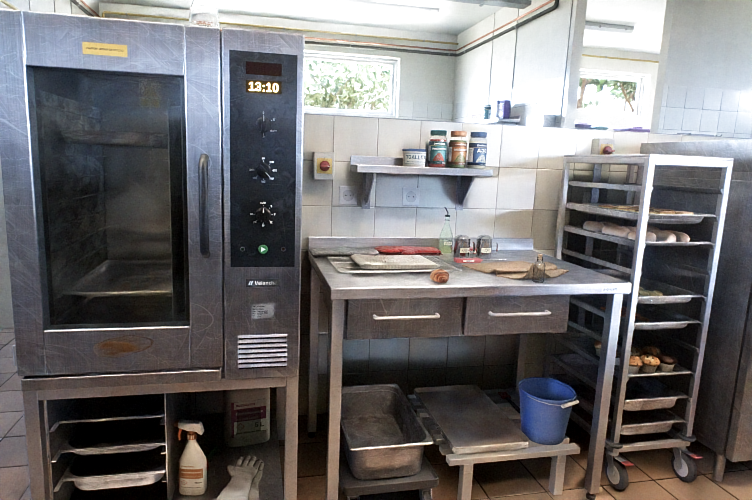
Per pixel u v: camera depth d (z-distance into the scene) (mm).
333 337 1714
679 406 2377
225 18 6209
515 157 2498
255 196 1519
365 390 2400
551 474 2099
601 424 2006
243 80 1458
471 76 6393
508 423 2198
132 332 1510
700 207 2266
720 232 2055
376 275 1866
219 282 1539
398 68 6802
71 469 1709
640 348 2438
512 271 1955
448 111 6979
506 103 5203
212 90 1444
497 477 2195
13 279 1420
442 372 2614
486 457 1986
